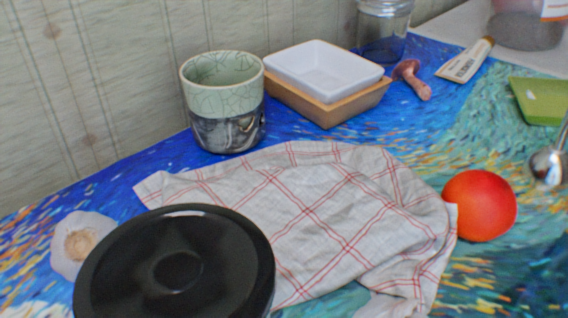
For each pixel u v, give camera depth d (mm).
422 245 333
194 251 202
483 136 468
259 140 457
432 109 513
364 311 269
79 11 382
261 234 208
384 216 318
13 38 355
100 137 448
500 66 592
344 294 321
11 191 408
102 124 443
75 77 404
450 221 339
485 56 588
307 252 320
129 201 404
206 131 433
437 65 597
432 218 315
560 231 362
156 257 200
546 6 630
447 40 664
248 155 449
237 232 210
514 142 459
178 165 444
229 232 210
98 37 403
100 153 456
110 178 431
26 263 351
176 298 182
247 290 185
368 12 554
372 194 337
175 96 491
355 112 493
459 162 435
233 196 365
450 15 796
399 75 552
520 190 402
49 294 326
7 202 409
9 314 313
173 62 470
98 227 320
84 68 406
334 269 309
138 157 455
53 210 398
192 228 213
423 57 619
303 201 349
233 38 513
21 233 376
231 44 515
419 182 363
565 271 341
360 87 476
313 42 552
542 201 390
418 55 624
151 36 440
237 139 436
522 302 314
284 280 309
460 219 338
